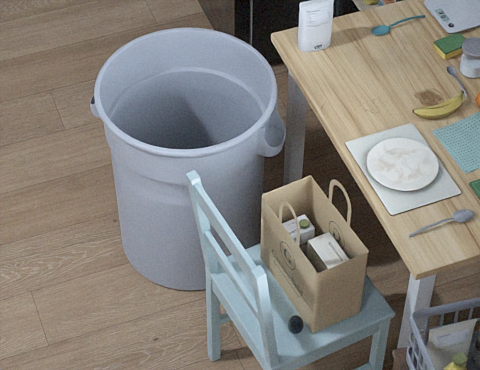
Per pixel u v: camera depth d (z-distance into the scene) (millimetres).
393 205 3207
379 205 3215
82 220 4159
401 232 3152
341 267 3133
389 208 3200
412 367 3183
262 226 3359
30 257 4048
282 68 4685
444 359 3129
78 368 3752
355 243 3209
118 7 4930
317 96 3497
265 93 3703
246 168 3627
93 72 4665
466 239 3137
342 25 3710
